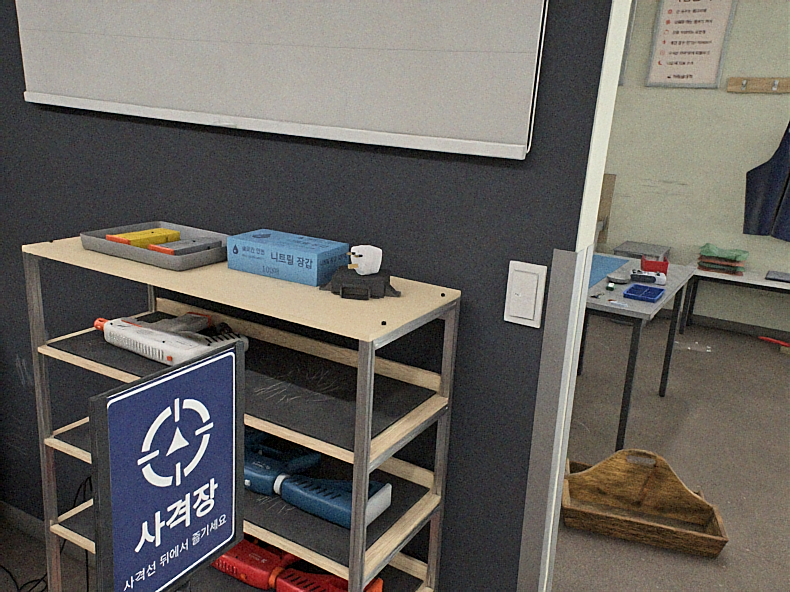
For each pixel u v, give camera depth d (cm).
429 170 145.9
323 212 162.3
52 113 203.0
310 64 153.0
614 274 346.3
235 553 162.7
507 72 131.2
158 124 183.1
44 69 197.3
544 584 158.9
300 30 152.6
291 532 140.6
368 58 145.4
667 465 277.5
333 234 162.2
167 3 170.1
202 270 149.2
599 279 344.9
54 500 178.6
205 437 96.5
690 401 392.6
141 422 86.4
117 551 87.6
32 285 162.1
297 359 164.1
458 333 150.7
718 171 494.3
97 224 204.1
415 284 147.4
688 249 514.3
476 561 161.2
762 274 481.6
